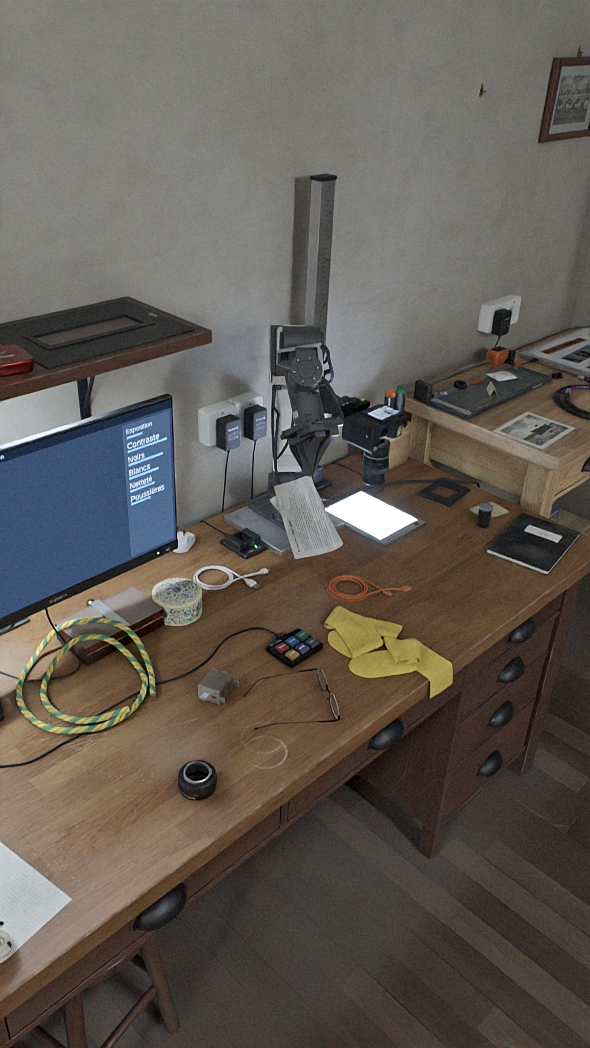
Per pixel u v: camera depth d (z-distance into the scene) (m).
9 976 1.102
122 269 1.659
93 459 1.461
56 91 1.432
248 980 1.872
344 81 1.868
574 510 3.337
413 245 2.263
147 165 1.608
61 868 1.237
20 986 1.095
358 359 2.291
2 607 1.451
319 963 1.911
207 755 1.429
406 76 1.995
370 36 1.869
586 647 2.886
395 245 2.211
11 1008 1.099
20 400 1.616
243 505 2.127
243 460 2.128
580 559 1.980
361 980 1.882
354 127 1.943
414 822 2.245
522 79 2.309
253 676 1.598
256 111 1.735
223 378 1.966
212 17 1.582
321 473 2.211
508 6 2.150
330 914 2.012
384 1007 1.834
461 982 1.888
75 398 1.702
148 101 1.558
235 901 2.031
